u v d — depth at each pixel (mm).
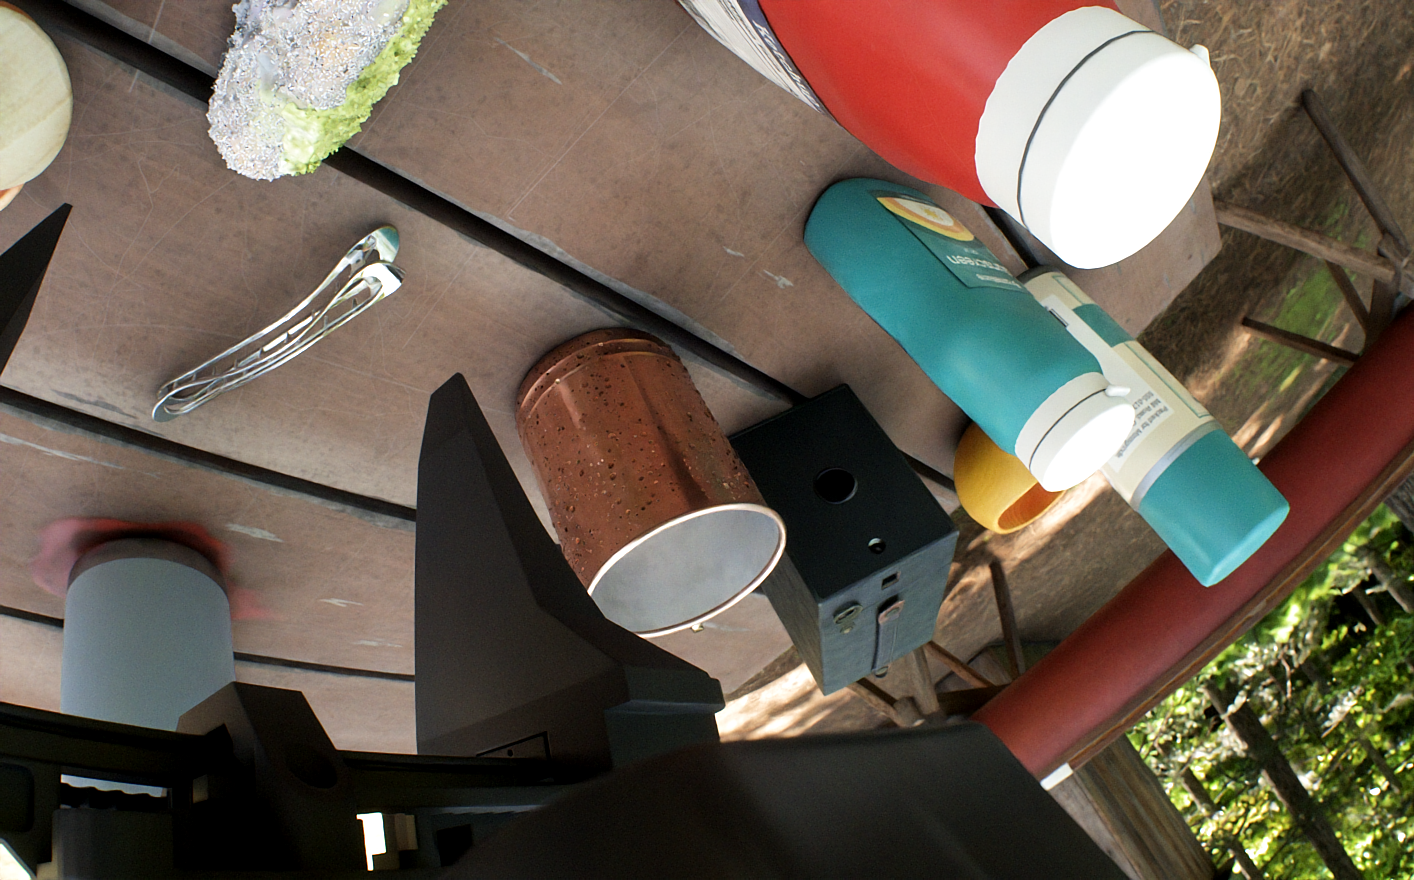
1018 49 116
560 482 298
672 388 317
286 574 356
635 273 322
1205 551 331
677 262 327
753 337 379
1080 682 1955
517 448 364
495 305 304
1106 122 104
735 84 279
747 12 166
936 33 122
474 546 145
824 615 364
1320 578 8233
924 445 526
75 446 255
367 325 284
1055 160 111
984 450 493
